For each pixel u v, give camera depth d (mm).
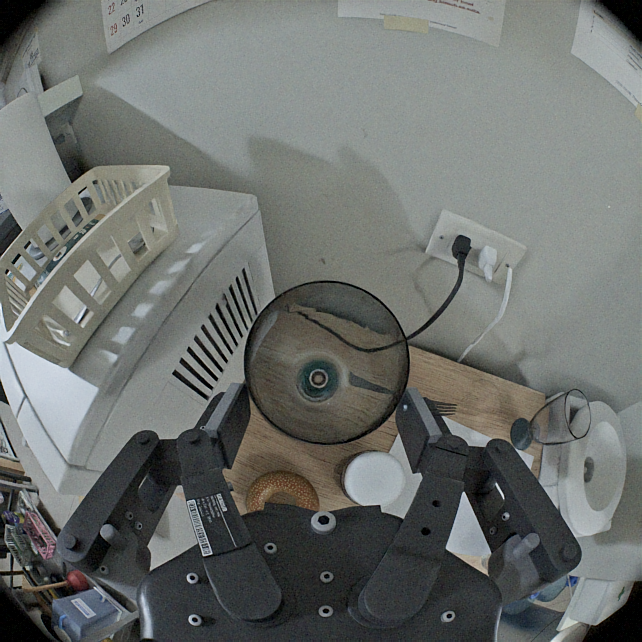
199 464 64
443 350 483
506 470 57
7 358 129
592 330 260
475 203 236
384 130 214
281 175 308
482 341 412
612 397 327
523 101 121
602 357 279
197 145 299
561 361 347
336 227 351
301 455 347
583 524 171
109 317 164
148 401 187
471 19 78
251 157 297
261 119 244
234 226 237
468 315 379
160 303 176
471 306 361
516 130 149
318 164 278
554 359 353
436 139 200
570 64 58
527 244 238
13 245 131
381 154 239
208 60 179
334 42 145
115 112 256
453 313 391
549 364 370
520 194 198
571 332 290
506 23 64
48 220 171
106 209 247
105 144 327
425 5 84
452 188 236
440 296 375
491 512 58
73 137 309
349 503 308
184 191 263
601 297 214
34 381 124
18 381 121
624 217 125
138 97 230
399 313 448
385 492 200
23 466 704
